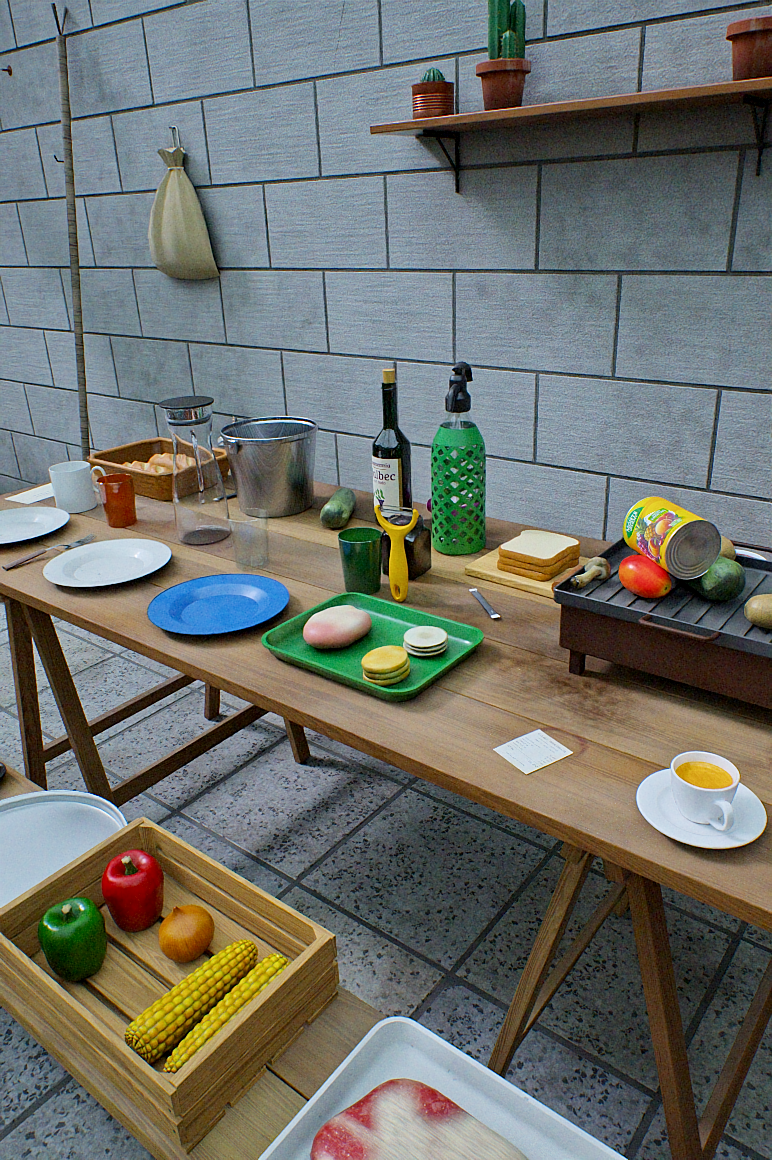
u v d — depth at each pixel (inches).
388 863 72.18
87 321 116.86
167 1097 31.74
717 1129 42.96
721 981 59.99
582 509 78.82
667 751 37.11
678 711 39.97
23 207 117.01
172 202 94.88
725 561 39.90
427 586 54.35
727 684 37.79
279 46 81.91
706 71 60.31
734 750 36.98
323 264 87.79
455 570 56.57
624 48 63.09
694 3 59.34
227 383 103.38
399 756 37.87
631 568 41.03
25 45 105.03
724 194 62.31
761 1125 50.63
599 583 43.19
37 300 122.66
